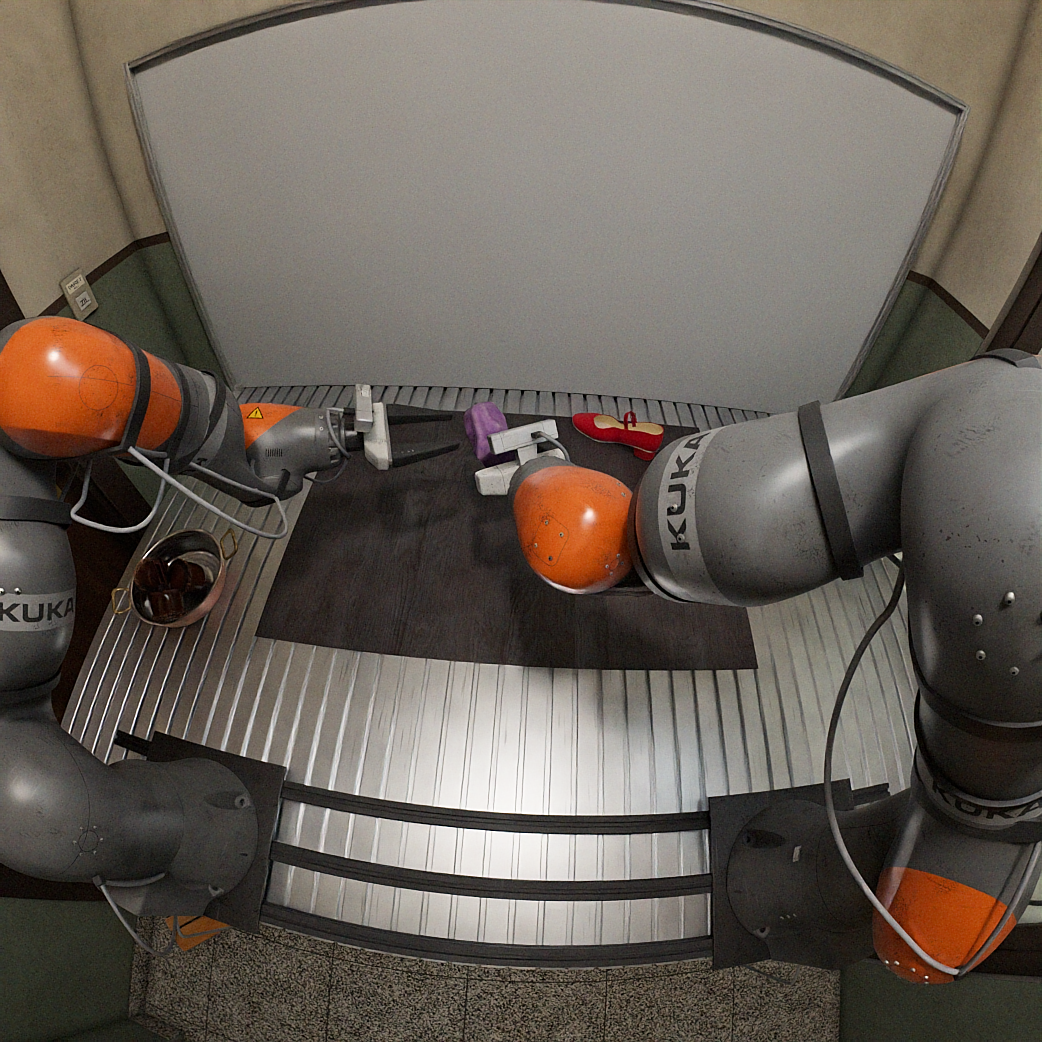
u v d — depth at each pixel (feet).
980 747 0.475
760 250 2.970
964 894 0.574
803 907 1.303
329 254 3.236
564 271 3.314
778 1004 2.634
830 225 2.688
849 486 0.781
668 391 4.137
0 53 0.979
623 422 3.996
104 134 2.212
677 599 1.193
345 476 3.540
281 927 1.592
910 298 3.138
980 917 0.524
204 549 3.031
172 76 1.929
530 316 3.649
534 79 2.209
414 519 3.293
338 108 2.339
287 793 2.035
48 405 0.822
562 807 2.151
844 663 2.618
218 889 1.616
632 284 3.348
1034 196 1.600
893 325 3.392
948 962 0.548
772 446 0.864
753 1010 2.641
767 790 2.149
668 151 2.507
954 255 2.594
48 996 1.331
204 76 1.992
